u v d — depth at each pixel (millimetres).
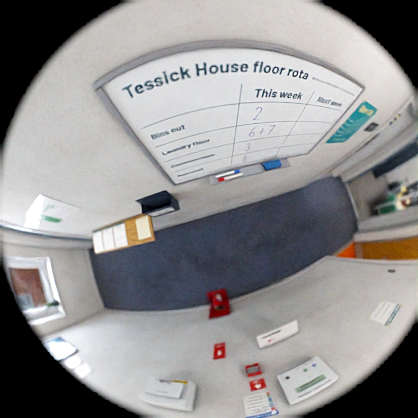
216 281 1636
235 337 776
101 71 90
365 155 1172
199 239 1775
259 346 592
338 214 1859
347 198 1936
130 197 639
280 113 363
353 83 174
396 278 301
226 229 1810
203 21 71
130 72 128
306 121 416
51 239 801
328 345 315
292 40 106
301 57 145
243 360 483
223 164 626
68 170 251
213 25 83
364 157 1208
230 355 561
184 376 350
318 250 1719
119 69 107
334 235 1770
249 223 1831
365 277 666
